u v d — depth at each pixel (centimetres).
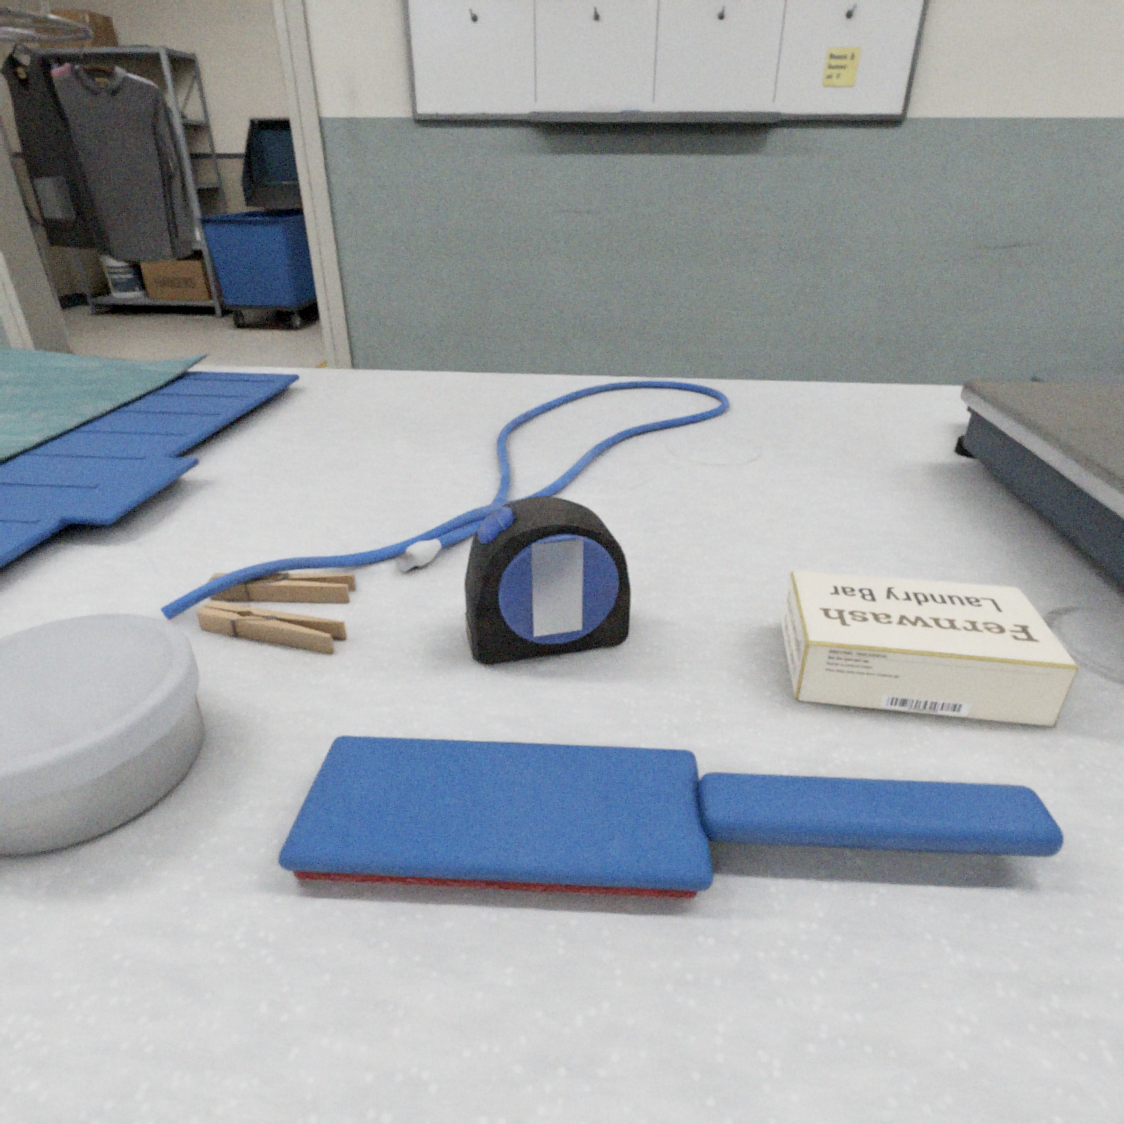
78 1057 18.1
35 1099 17.3
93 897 22.1
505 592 30.3
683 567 40.3
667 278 198.4
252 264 515.3
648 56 173.6
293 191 564.4
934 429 61.7
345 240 201.0
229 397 64.2
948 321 197.3
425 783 24.3
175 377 68.6
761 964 20.3
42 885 22.4
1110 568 36.8
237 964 20.3
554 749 25.8
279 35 178.5
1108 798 25.7
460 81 179.4
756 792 23.3
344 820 22.9
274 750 27.6
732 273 196.3
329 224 198.3
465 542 42.9
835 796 23.1
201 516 45.9
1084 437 39.8
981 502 48.3
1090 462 36.8
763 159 183.0
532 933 21.1
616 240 195.0
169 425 57.3
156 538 43.2
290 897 22.1
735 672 32.0
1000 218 184.6
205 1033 18.6
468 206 194.2
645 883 21.4
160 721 24.1
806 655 29.2
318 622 33.7
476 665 32.4
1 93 546.2
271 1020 18.9
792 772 26.8
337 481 51.0
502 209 193.8
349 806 23.4
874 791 23.3
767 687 31.1
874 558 41.4
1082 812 25.2
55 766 21.7
